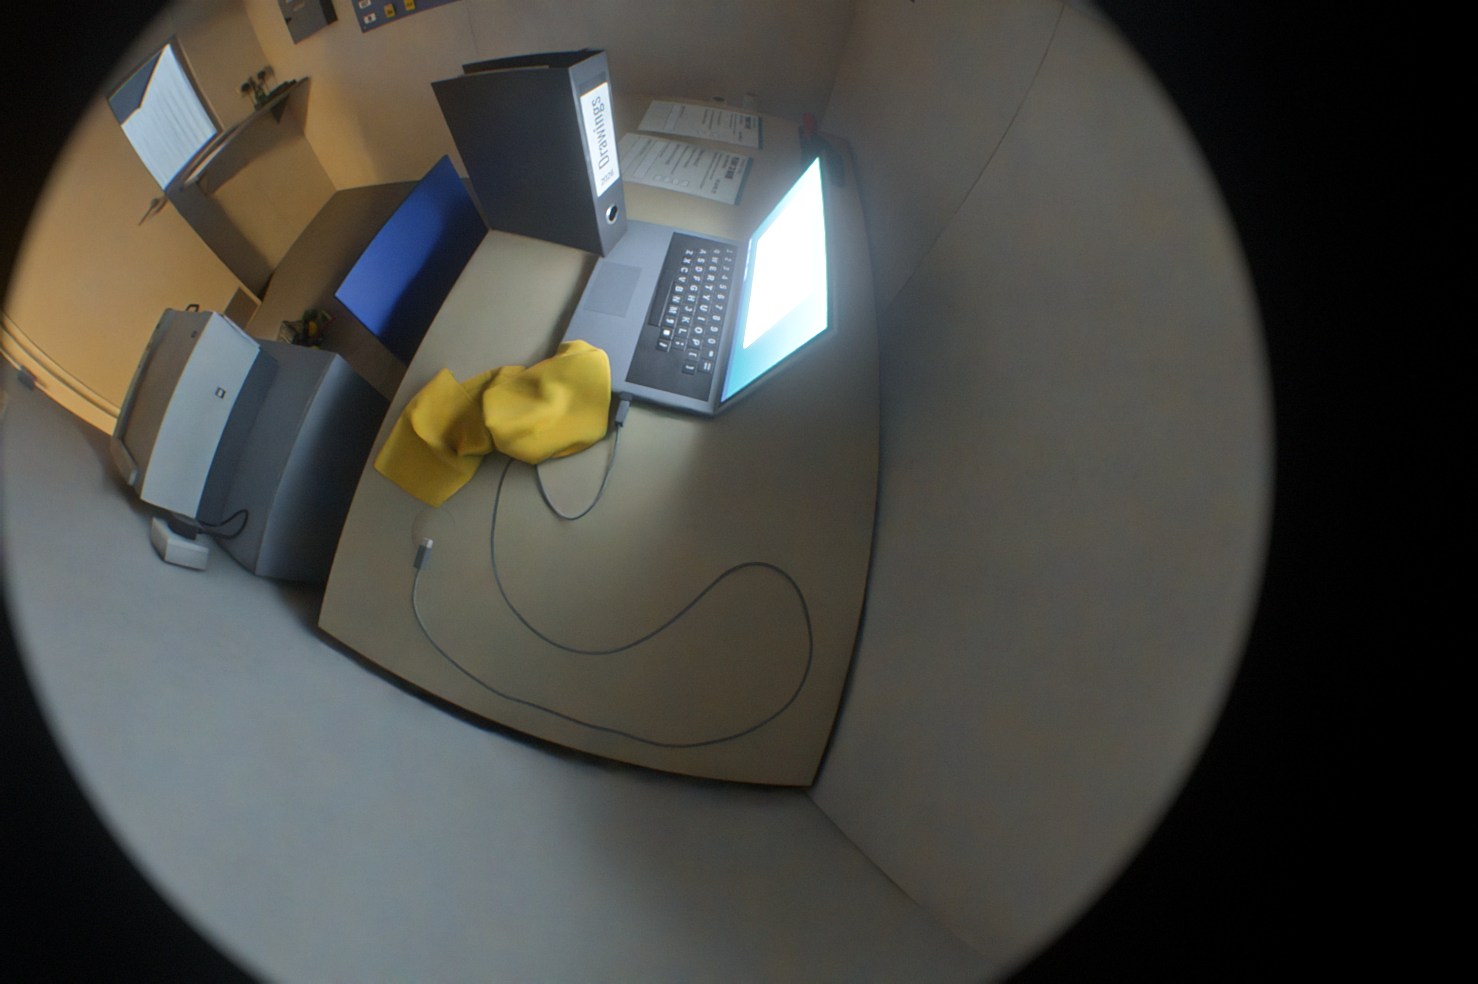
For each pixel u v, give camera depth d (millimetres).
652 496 483
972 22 160
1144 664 57
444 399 522
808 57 858
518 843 203
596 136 402
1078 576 143
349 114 1311
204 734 116
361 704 322
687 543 464
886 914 108
